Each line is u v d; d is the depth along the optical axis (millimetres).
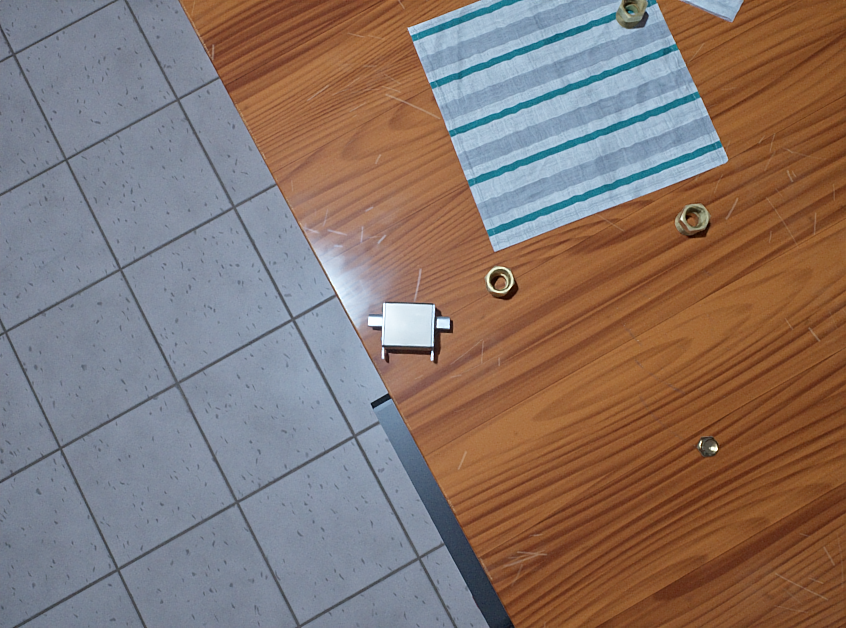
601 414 726
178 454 1636
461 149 760
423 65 771
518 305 740
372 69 773
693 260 742
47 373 1663
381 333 739
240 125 1726
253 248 1690
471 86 768
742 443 720
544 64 769
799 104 760
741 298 737
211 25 782
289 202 757
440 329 738
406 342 708
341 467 1627
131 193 1711
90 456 1639
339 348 1659
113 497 1627
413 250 749
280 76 774
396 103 768
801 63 765
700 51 769
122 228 1701
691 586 705
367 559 1602
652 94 763
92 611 1599
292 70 774
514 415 727
